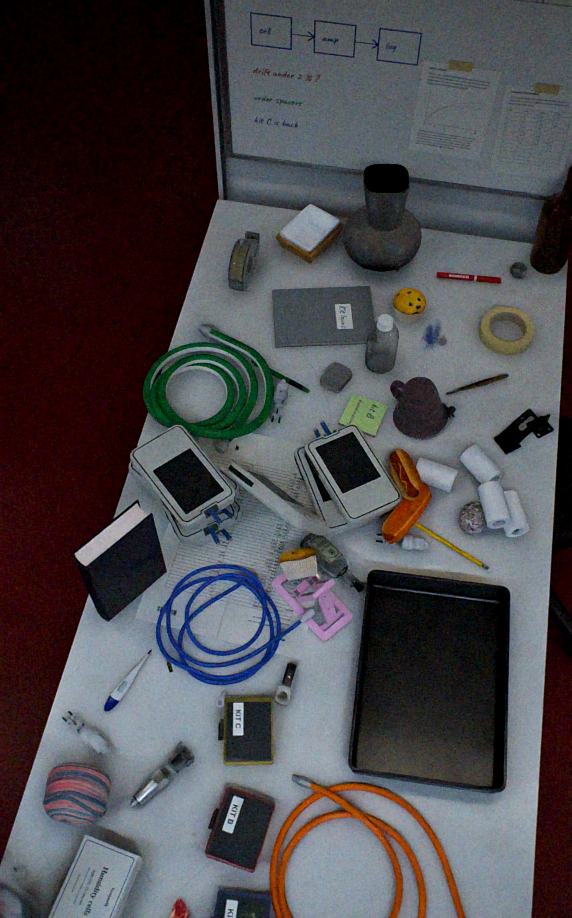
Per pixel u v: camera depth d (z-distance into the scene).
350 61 1.842
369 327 1.988
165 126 3.450
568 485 2.097
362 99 1.909
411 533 1.751
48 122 3.462
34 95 3.539
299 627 1.656
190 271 3.087
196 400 1.905
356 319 1.999
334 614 1.647
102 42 3.702
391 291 2.053
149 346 2.928
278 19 1.798
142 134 3.428
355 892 1.437
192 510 1.657
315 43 1.825
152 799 1.507
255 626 1.657
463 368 1.946
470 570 1.712
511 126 1.893
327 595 1.613
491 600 1.678
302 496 1.791
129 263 3.106
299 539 1.744
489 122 1.896
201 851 1.467
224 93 1.958
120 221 3.204
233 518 1.685
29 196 3.265
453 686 1.599
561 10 1.676
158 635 1.641
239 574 1.686
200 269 2.086
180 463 1.707
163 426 1.873
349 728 1.565
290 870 1.453
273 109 1.971
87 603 1.680
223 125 2.051
